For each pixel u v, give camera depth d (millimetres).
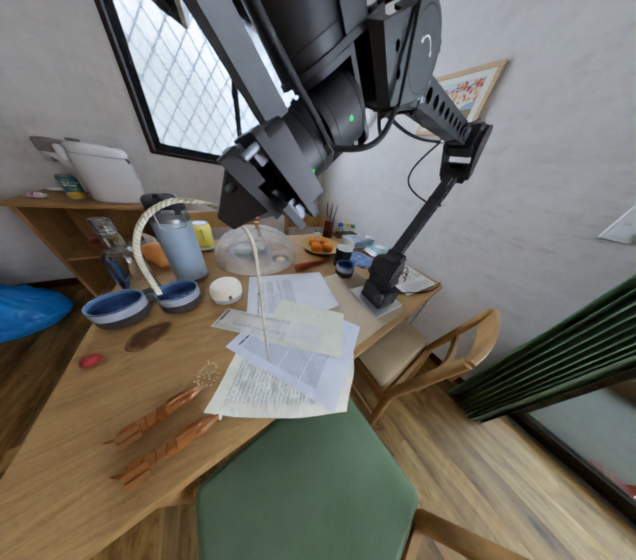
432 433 782
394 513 329
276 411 257
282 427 414
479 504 608
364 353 653
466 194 820
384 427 770
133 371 262
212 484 317
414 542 321
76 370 246
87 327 877
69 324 870
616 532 603
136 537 434
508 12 593
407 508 338
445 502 599
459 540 264
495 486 659
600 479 677
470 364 330
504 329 801
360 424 451
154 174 1053
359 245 981
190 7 84
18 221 840
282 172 101
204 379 274
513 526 575
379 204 1270
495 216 748
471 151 356
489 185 743
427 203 447
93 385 236
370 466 381
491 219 762
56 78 709
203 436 217
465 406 862
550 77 553
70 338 814
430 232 1004
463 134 320
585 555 545
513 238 714
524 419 855
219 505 298
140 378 256
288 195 133
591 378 530
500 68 630
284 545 275
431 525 311
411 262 1150
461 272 909
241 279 524
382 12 97
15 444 516
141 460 178
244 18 972
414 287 697
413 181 1023
